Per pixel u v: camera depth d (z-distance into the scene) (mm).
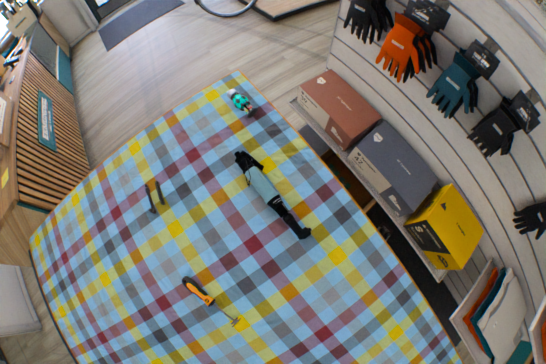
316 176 730
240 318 594
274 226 688
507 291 504
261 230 685
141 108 1728
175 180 736
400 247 1252
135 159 763
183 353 567
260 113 800
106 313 597
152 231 687
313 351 569
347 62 873
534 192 387
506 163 466
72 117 1541
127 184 736
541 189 355
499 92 386
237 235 682
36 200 713
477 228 662
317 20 2013
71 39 2093
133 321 595
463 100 444
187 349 573
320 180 725
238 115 800
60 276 627
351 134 843
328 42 1900
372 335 574
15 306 957
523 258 492
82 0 1736
